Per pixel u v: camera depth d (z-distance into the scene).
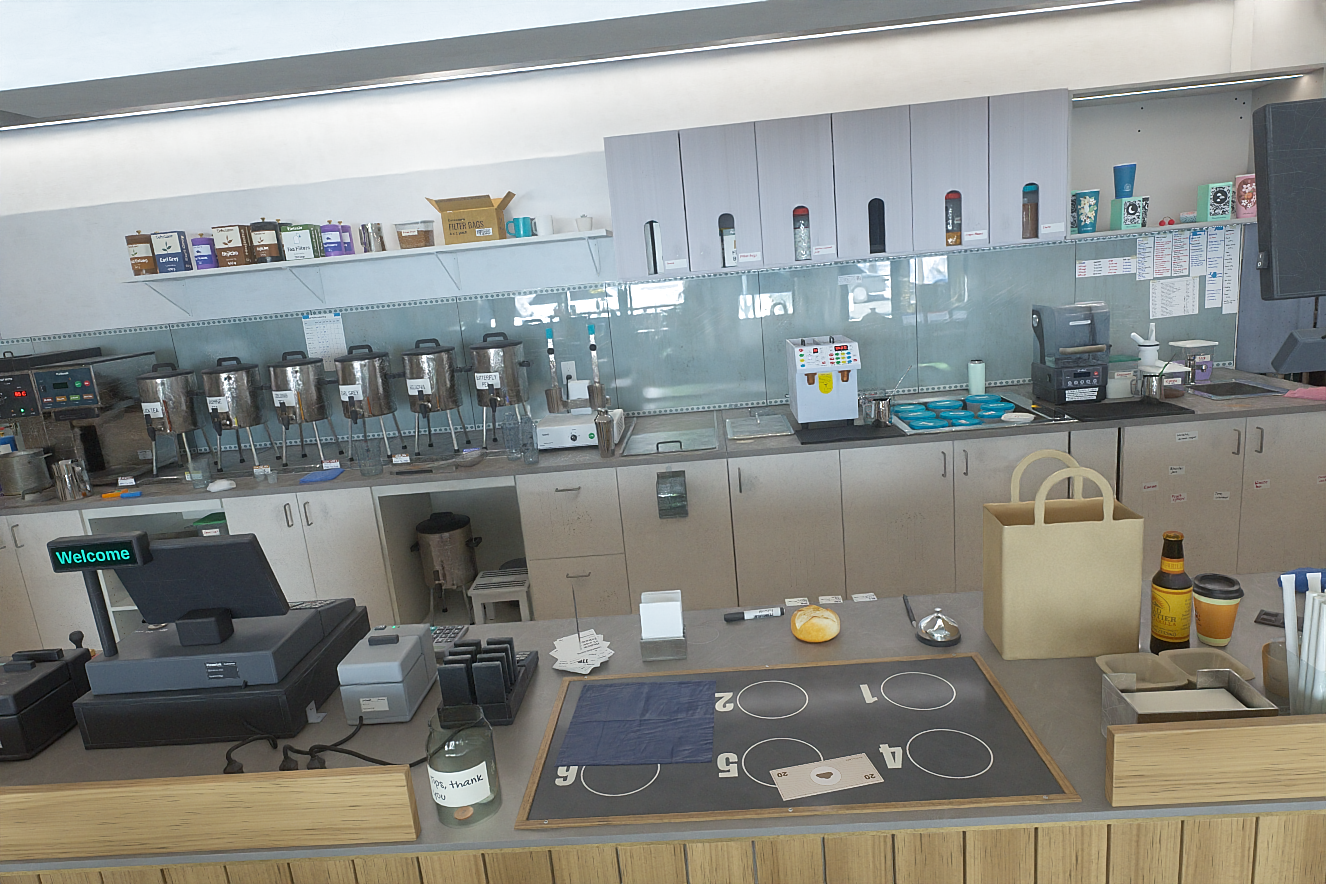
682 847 1.122
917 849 1.104
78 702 1.450
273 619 1.570
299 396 3.721
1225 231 3.897
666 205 3.560
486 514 4.090
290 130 4.160
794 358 3.445
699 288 4.079
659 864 1.129
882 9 0.953
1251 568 3.321
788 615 1.745
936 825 1.092
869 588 3.421
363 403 3.721
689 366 4.170
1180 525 3.295
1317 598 1.091
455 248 3.750
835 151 3.477
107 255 4.199
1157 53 3.885
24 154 4.252
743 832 1.109
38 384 3.680
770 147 3.486
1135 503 3.284
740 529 3.390
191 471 3.660
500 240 3.732
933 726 1.292
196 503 3.486
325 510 3.461
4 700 1.426
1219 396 3.397
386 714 1.452
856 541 3.377
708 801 1.165
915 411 3.625
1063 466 3.264
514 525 4.096
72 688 1.557
